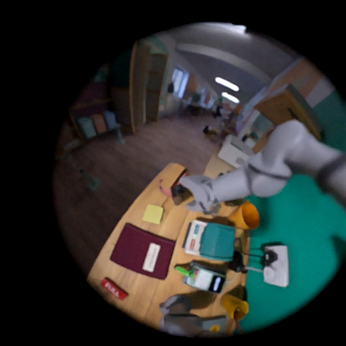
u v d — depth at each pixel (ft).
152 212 0.934
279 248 0.627
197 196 0.651
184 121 10.522
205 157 6.572
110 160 2.844
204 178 0.798
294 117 0.727
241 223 1.042
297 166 0.235
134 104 3.094
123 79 1.627
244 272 0.604
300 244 0.488
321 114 0.517
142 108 3.948
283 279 0.351
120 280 0.289
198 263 0.770
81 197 1.318
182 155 5.556
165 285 0.477
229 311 0.303
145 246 0.643
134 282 0.355
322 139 0.557
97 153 2.519
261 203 1.458
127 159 3.432
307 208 0.612
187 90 9.240
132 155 3.722
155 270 0.527
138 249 0.584
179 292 0.470
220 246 0.736
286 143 0.237
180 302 0.362
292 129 0.211
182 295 0.447
